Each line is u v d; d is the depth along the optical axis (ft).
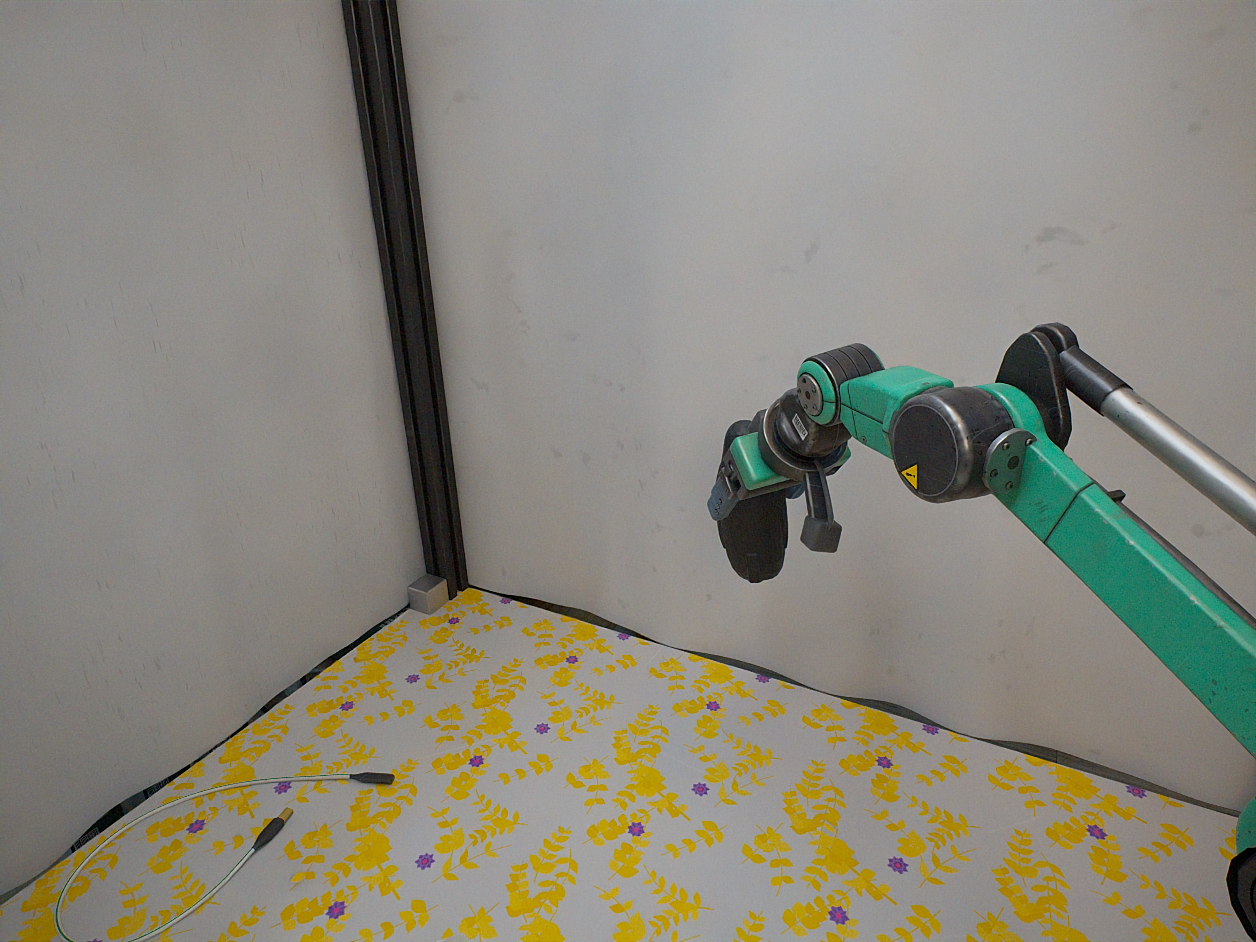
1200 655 0.916
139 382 2.223
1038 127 1.925
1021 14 1.871
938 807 2.333
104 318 2.114
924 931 1.974
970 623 2.463
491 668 3.003
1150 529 1.010
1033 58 1.885
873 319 2.268
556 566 3.322
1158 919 1.988
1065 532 1.068
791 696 2.809
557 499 3.185
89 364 2.104
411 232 2.898
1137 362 2.021
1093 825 2.259
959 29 1.938
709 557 2.880
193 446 2.417
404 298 2.926
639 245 2.554
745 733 2.642
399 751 2.606
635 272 2.601
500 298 2.923
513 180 2.719
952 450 1.102
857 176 2.152
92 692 2.293
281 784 2.485
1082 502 1.035
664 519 2.891
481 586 3.540
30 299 1.963
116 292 2.128
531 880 2.140
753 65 2.194
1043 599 2.352
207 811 2.392
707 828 2.285
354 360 2.937
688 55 2.255
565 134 2.574
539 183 2.690
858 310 2.277
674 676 2.930
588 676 2.943
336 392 2.902
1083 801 2.340
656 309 2.598
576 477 3.102
